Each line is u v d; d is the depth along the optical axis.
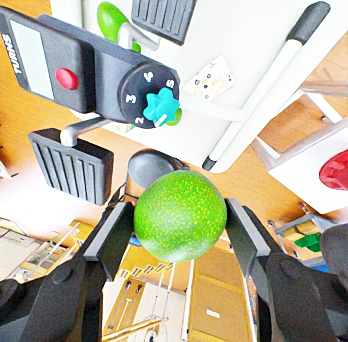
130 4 0.251
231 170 1.279
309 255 1.853
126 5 0.253
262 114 0.316
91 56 0.102
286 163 0.494
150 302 4.166
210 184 0.070
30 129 1.489
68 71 0.098
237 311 1.338
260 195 1.391
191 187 0.064
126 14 0.261
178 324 4.013
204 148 0.399
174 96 0.146
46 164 0.152
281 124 0.960
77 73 0.101
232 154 0.393
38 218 3.173
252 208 1.528
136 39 0.150
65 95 0.112
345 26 0.217
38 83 0.110
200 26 0.250
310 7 0.198
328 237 0.279
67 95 0.112
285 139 1.015
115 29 0.235
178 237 0.058
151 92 0.127
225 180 1.366
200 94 0.305
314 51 0.240
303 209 1.288
